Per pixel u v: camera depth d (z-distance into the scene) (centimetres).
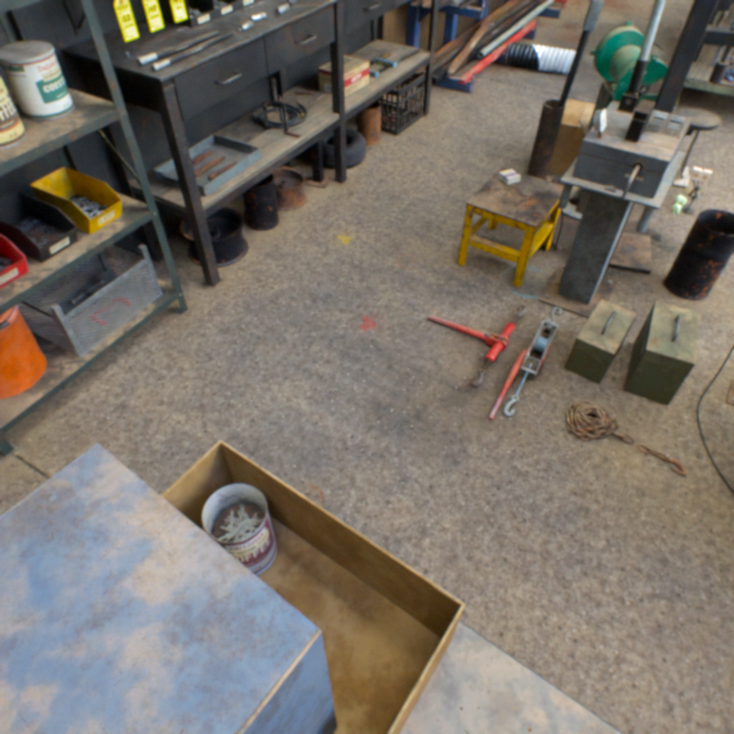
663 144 197.5
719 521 185.4
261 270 272.0
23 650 48.0
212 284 262.0
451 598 77.2
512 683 85.8
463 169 339.3
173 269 234.2
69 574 52.4
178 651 48.1
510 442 205.7
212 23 226.0
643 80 245.1
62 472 59.8
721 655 158.0
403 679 85.5
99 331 225.0
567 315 252.4
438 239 290.6
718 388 224.2
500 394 216.4
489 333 237.7
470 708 83.5
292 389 221.7
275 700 47.4
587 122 292.8
